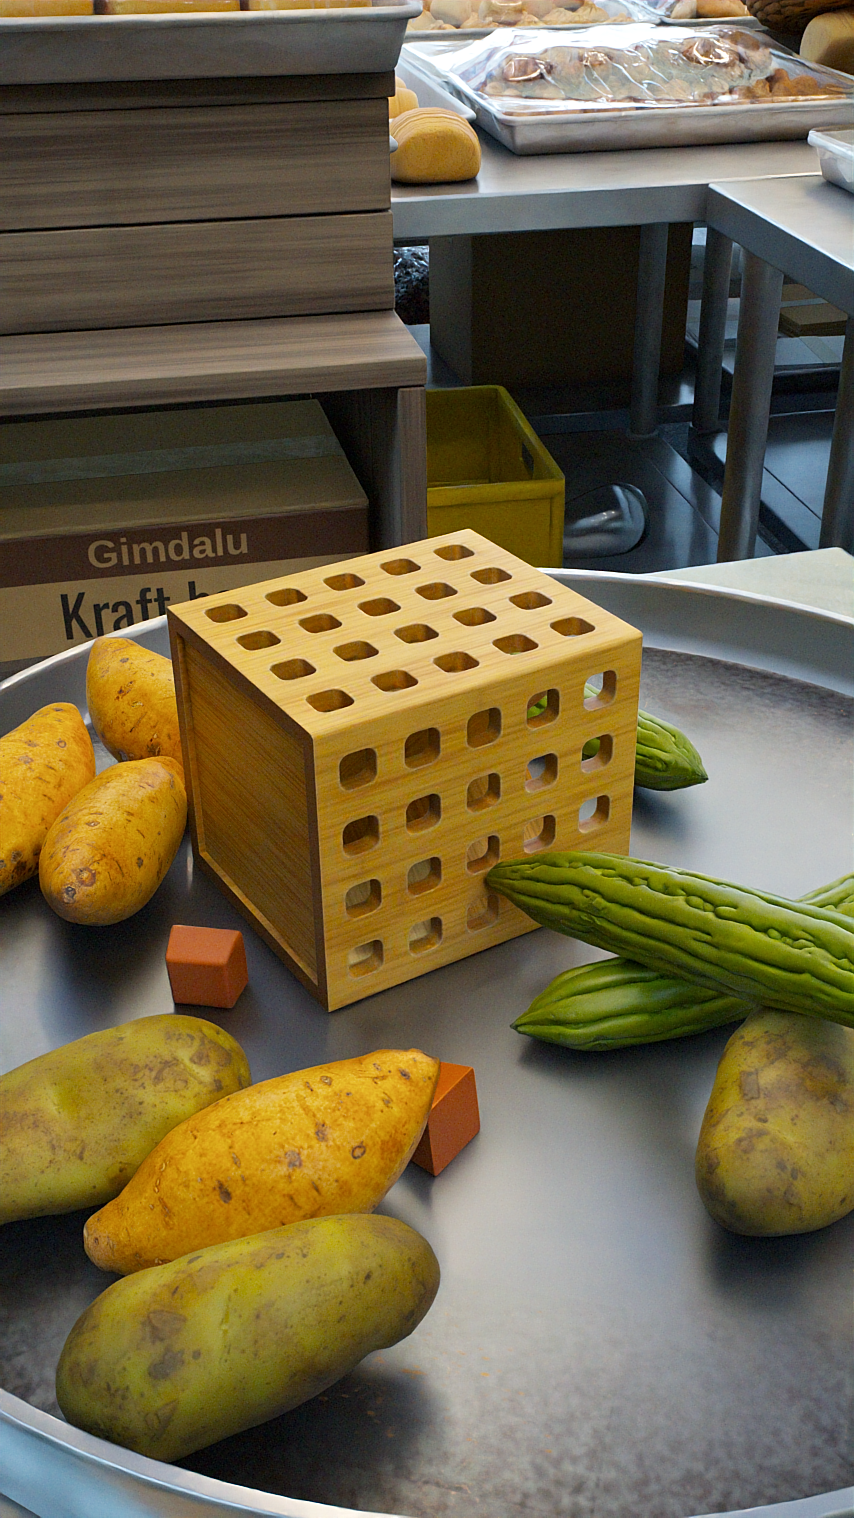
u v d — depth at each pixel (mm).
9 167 1050
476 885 608
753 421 1566
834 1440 440
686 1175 525
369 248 1124
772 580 944
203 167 1074
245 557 1188
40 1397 456
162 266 1101
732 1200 477
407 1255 435
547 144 1611
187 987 595
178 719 647
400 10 1011
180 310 1119
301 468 1243
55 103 1035
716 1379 458
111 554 1164
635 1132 542
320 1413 450
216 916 649
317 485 1213
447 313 2618
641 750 699
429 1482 430
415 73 1839
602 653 590
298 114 1069
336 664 577
